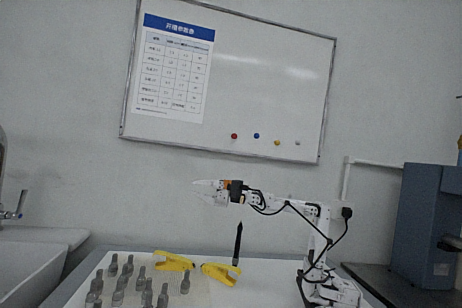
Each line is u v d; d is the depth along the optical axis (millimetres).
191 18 768
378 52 925
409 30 948
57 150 718
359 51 909
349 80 905
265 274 677
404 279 822
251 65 812
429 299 713
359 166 926
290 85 842
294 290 617
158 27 748
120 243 762
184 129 775
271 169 855
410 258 820
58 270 578
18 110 695
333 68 890
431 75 976
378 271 854
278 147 841
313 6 865
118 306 469
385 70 934
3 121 689
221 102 796
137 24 734
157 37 749
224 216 827
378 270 862
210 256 740
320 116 869
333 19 883
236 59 801
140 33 739
